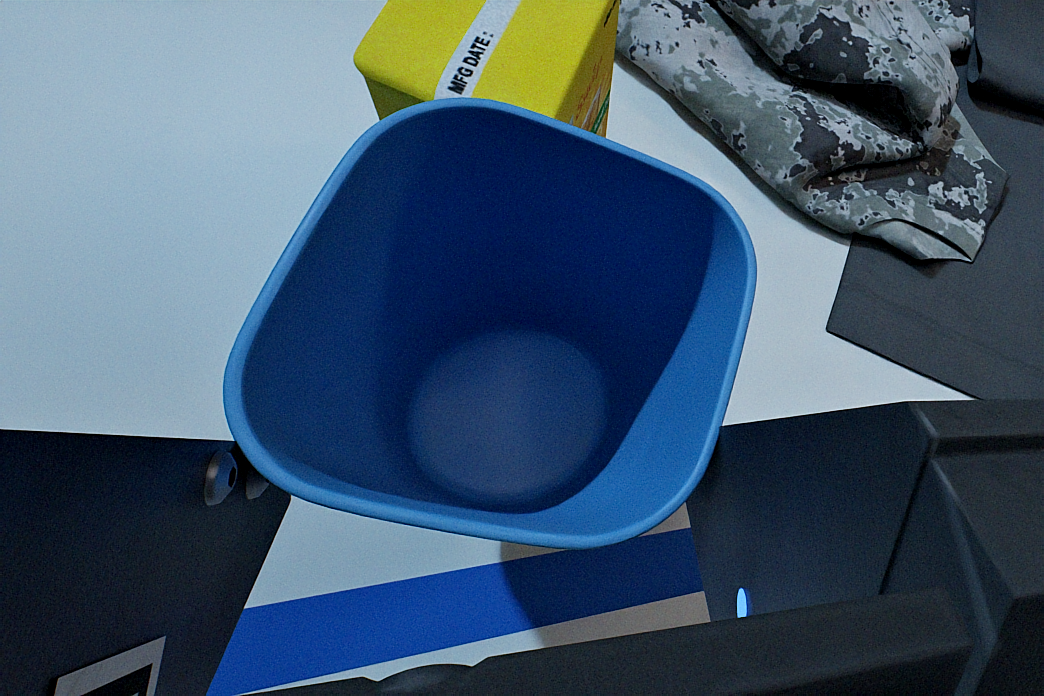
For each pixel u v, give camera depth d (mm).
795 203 292
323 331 114
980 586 51
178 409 196
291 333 103
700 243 141
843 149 296
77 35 219
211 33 235
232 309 209
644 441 152
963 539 54
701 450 116
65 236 200
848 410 73
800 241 295
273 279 96
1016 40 377
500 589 210
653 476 130
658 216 141
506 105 118
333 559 198
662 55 280
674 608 227
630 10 280
